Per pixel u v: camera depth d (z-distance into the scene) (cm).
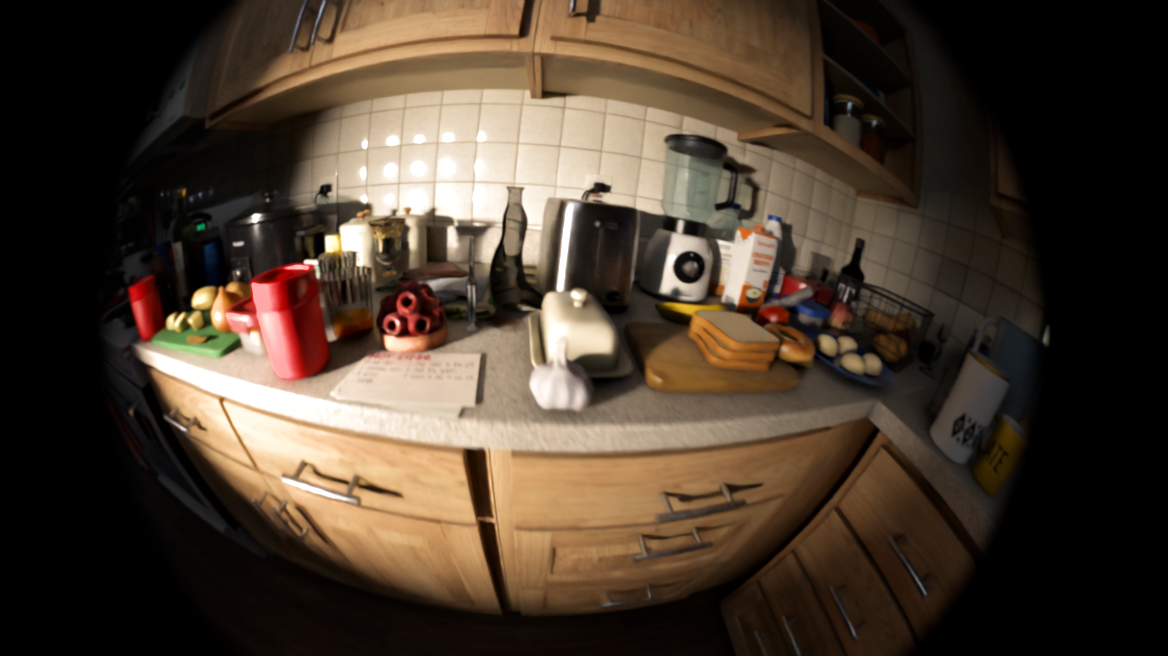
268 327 22.4
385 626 52.7
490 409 28.7
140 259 36.6
